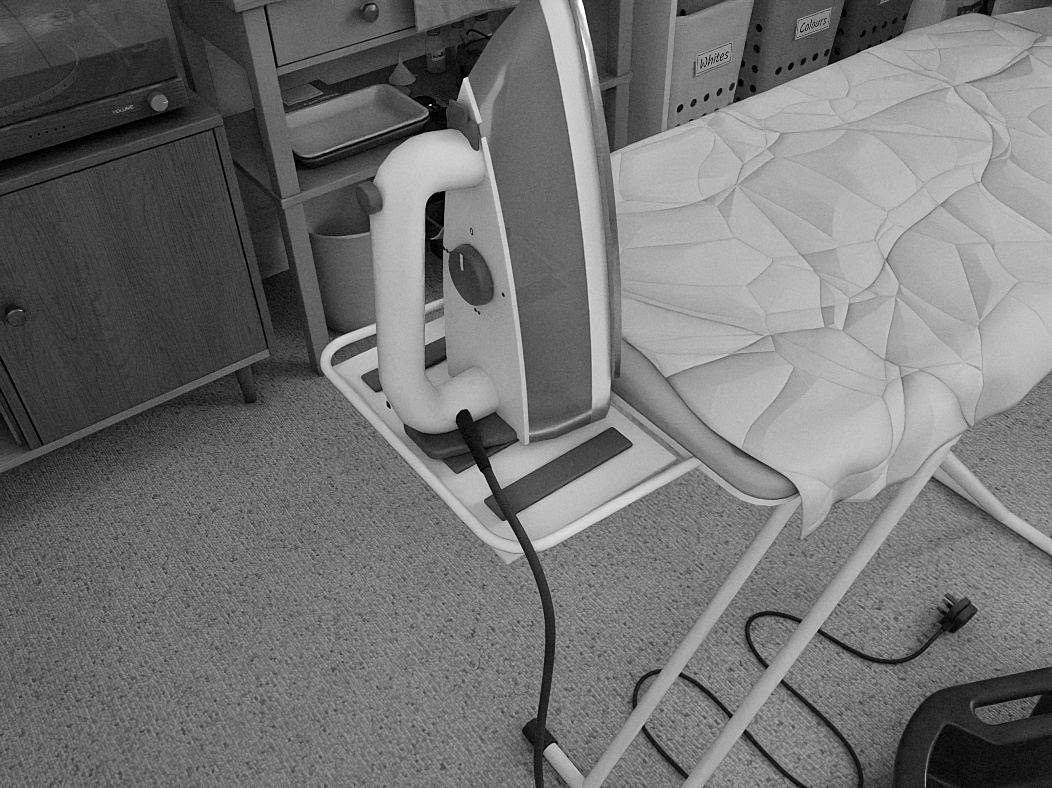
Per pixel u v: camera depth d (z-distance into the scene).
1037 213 0.833
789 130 0.950
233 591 1.648
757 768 1.398
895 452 0.656
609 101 2.172
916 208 0.843
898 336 0.716
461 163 0.546
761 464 0.625
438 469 0.662
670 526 1.730
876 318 0.732
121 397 1.747
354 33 1.689
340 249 1.985
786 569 1.655
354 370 0.740
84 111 1.484
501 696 1.491
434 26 1.745
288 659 1.548
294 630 1.588
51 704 1.500
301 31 1.629
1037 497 1.761
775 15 2.372
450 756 1.421
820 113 0.977
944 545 1.686
